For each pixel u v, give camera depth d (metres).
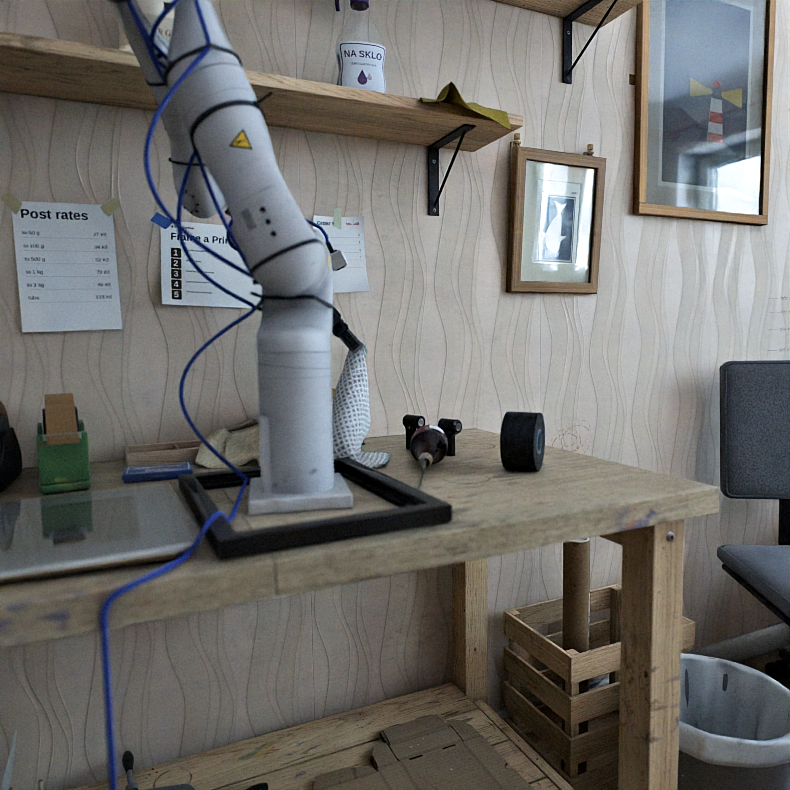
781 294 1.776
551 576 1.498
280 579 0.574
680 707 1.220
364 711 1.257
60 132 1.002
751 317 1.729
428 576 1.354
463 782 1.037
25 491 0.851
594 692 1.219
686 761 1.011
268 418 0.743
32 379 1.012
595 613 1.567
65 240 1.015
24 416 1.011
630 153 1.503
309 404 0.739
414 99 1.062
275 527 0.606
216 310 1.125
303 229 0.707
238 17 1.103
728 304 1.687
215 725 1.181
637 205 1.503
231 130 0.697
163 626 1.127
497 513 0.711
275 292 0.721
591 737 1.225
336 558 0.596
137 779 1.073
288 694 1.238
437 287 1.310
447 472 0.928
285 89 0.971
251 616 1.195
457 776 1.051
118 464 1.027
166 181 1.074
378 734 1.184
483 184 1.338
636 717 0.868
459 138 1.225
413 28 1.244
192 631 1.150
